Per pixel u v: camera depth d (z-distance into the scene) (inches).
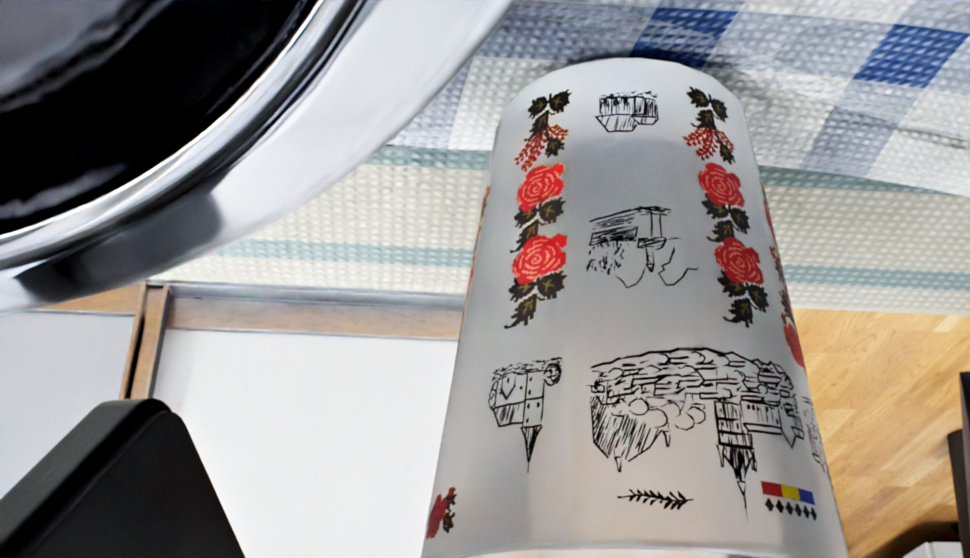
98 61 2.60
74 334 66.32
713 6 4.85
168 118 2.23
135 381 64.98
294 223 6.54
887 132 5.63
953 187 6.06
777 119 5.54
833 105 5.44
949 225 6.50
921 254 6.80
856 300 7.33
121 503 3.59
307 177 2.17
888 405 93.35
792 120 5.55
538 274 4.45
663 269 4.30
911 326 80.46
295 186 2.20
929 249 6.75
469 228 6.57
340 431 66.01
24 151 2.61
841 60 5.15
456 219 6.49
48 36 2.80
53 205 2.44
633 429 3.95
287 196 2.24
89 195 2.36
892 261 6.88
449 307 70.96
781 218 6.45
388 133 2.04
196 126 2.11
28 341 65.82
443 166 6.02
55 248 2.45
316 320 69.52
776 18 4.91
